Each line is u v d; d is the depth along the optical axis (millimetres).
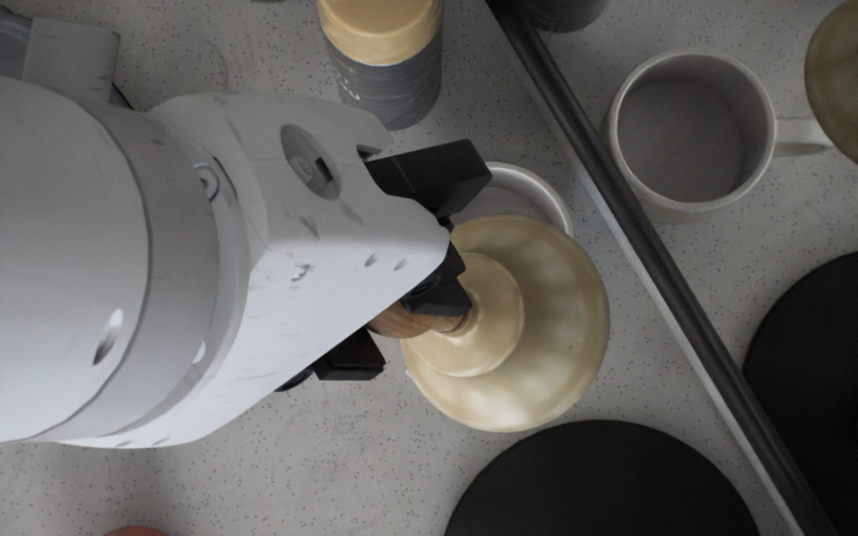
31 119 344
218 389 457
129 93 1034
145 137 384
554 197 937
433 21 823
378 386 1015
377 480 1010
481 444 1012
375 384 1016
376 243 439
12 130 334
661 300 988
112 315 357
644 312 1019
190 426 482
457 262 552
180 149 396
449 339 638
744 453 1006
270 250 403
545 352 662
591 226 1024
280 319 435
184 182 386
